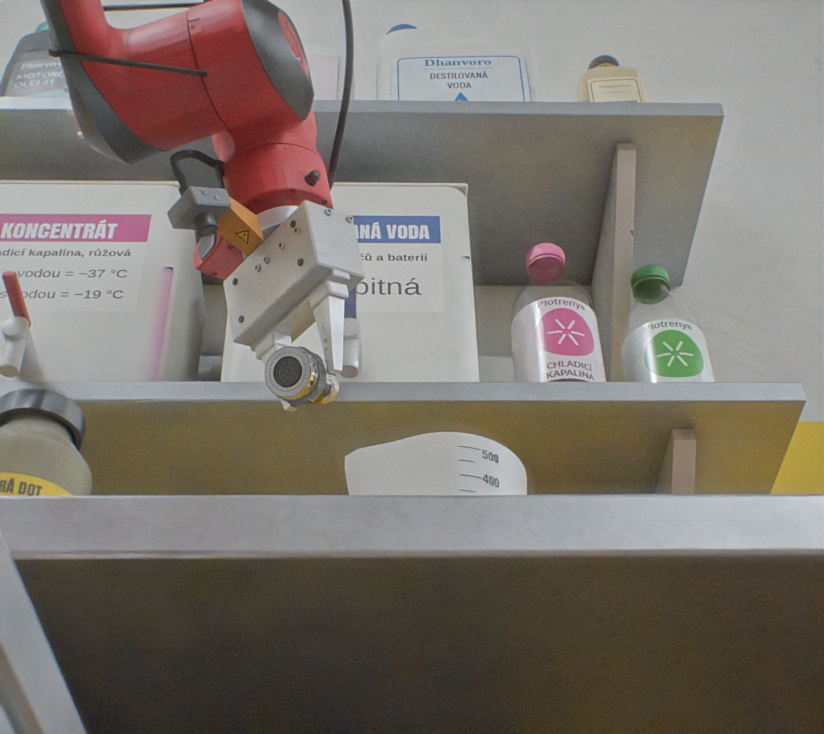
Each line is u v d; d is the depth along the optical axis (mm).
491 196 1418
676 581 517
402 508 512
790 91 1791
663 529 509
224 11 968
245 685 574
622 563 506
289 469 1142
